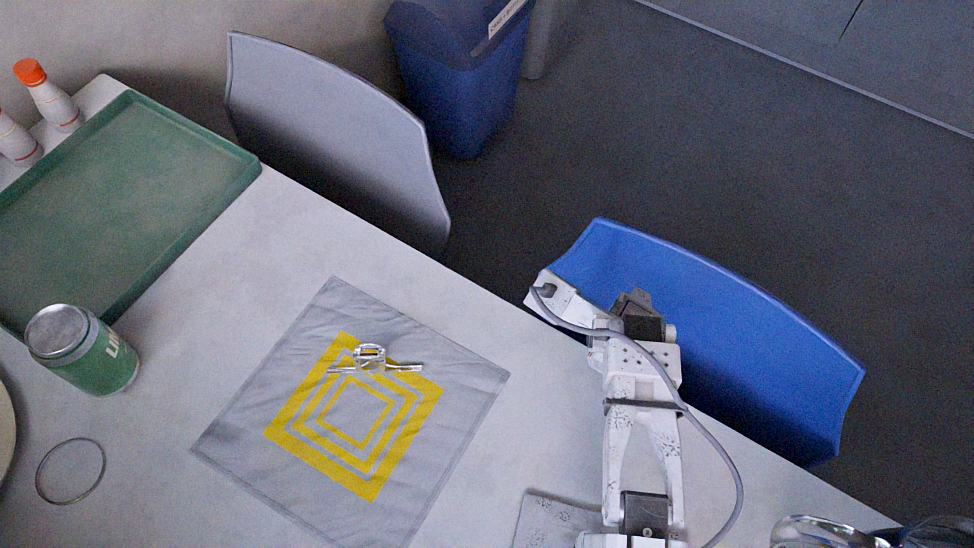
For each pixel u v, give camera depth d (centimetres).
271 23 128.4
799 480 71.3
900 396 152.7
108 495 69.7
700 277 78.6
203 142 92.3
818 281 167.1
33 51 92.1
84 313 67.0
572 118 192.3
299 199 88.3
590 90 197.8
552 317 50.8
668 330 51.7
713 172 183.4
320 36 142.6
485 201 177.7
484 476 71.1
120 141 92.2
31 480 70.3
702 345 85.8
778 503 70.1
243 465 71.2
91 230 85.0
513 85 181.1
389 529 68.3
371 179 103.6
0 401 72.8
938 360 157.1
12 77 91.3
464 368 76.9
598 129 190.4
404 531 68.2
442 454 72.1
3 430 71.3
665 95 197.2
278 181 89.7
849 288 166.2
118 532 67.9
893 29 173.6
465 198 178.1
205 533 68.0
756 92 198.2
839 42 184.0
